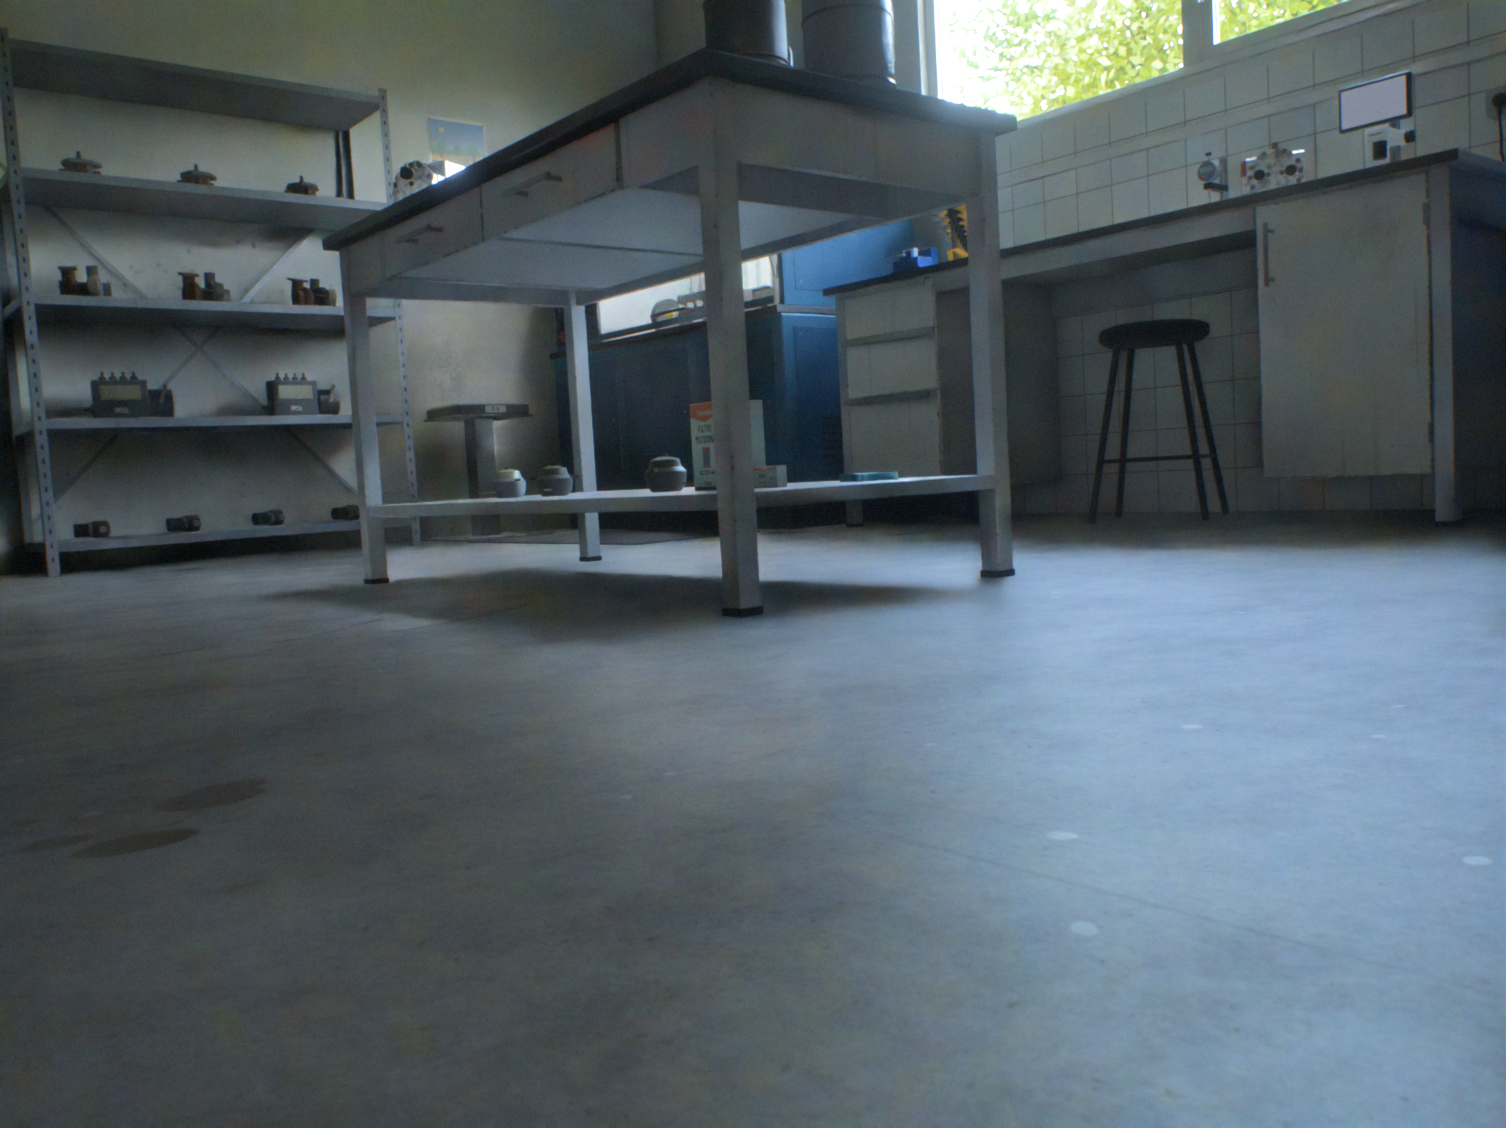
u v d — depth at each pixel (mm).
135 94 4780
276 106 5024
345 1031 530
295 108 5064
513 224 2405
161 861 799
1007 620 1741
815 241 2703
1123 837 735
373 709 1315
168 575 4029
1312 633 1468
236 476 5185
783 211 2417
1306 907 609
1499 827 714
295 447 5339
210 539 4674
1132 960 557
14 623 2590
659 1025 519
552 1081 475
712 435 2268
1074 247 3766
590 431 3519
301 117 5189
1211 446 3892
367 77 5513
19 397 4651
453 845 797
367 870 755
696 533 4744
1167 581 2131
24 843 861
